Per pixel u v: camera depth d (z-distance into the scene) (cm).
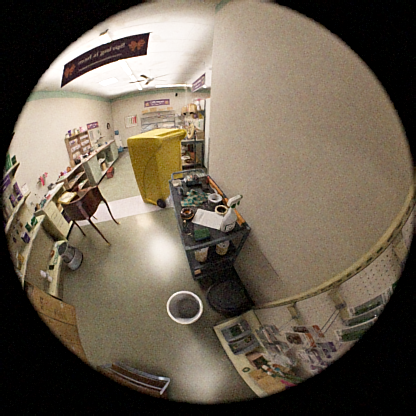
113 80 184.3
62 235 110.6
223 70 64.4
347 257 22.6
